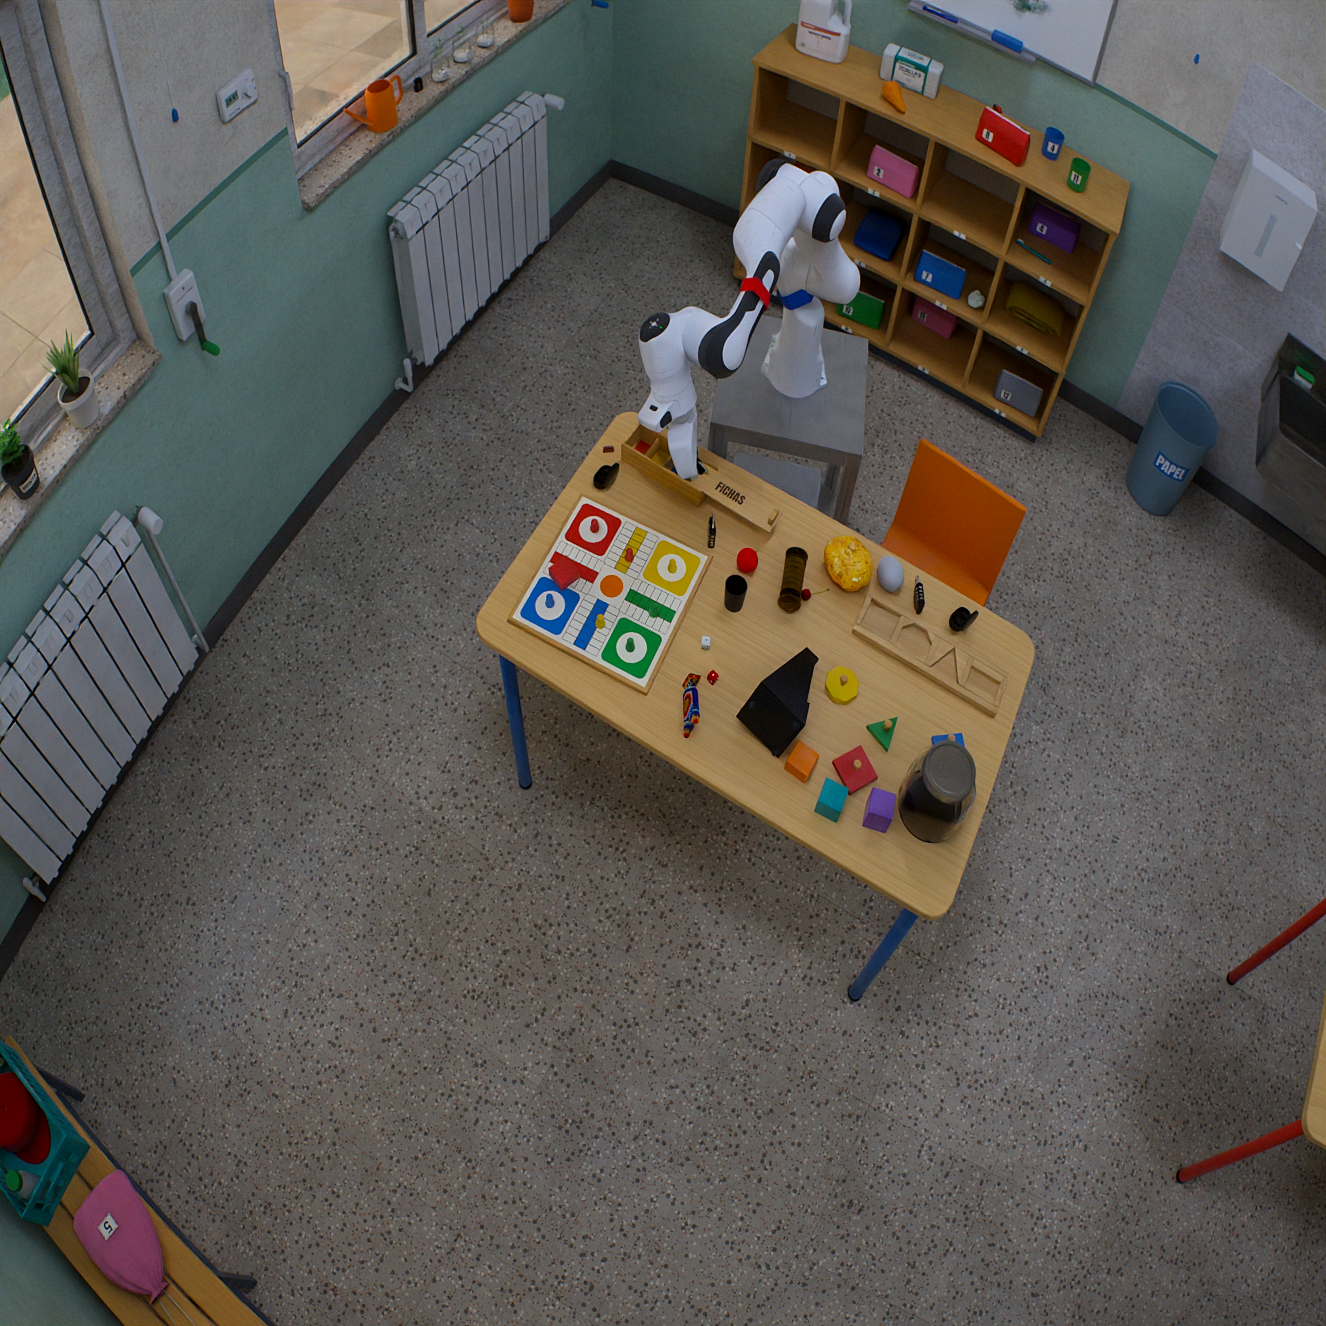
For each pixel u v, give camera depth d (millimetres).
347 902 2581
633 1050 2448
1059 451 3534
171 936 2479
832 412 2575
